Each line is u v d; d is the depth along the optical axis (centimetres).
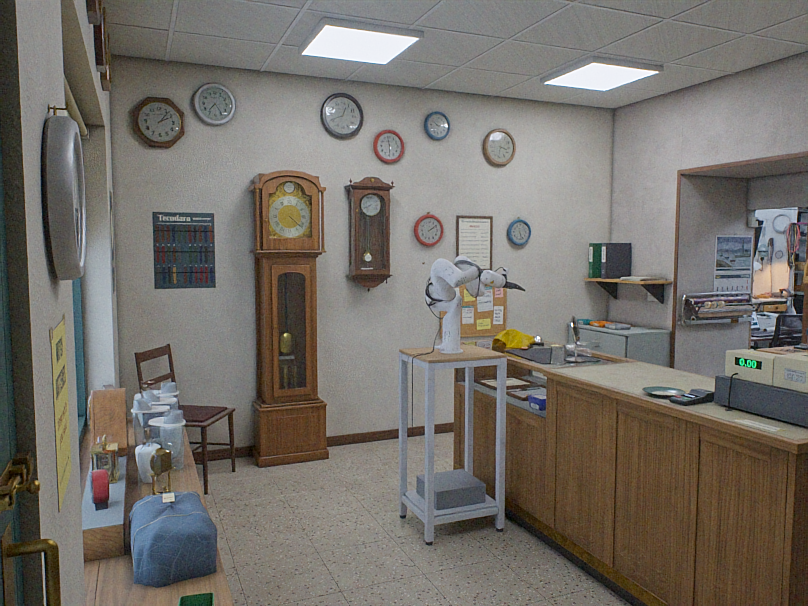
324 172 474.0
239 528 346.5
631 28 364.2
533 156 542.3
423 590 283.4
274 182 434.1
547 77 460.8
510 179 535.4
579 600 275.3
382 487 406.8
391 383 507.6
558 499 310.8
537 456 326.3
